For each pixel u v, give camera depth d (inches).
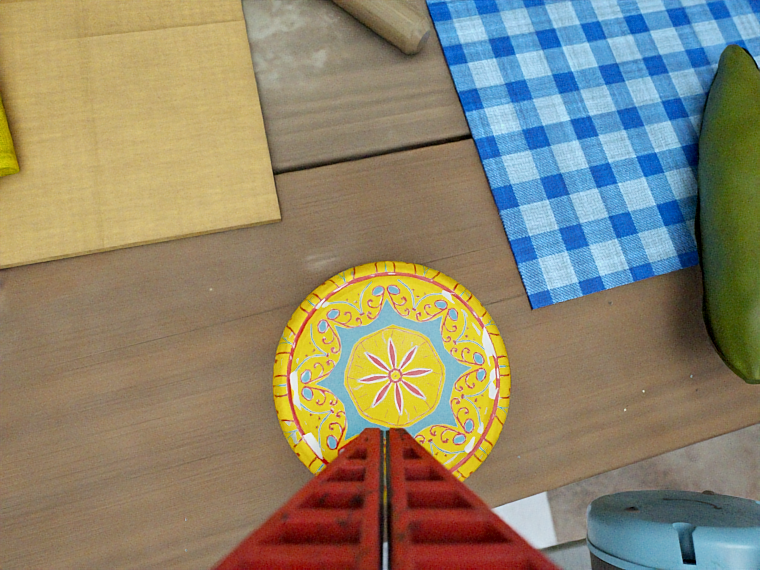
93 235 7.81
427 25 8.85
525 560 2.77
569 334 8.48
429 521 3.19
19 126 8.12
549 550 14.12
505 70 9.51
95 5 8.80
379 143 8.99
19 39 8.49
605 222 8.95
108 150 8.18
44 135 8.12
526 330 8.41
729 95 8.78
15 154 8.00
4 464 7.10
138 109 8.41
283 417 5.57
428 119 9.22
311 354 5.79
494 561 2.77
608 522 8.40
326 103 9.07
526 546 2.86
